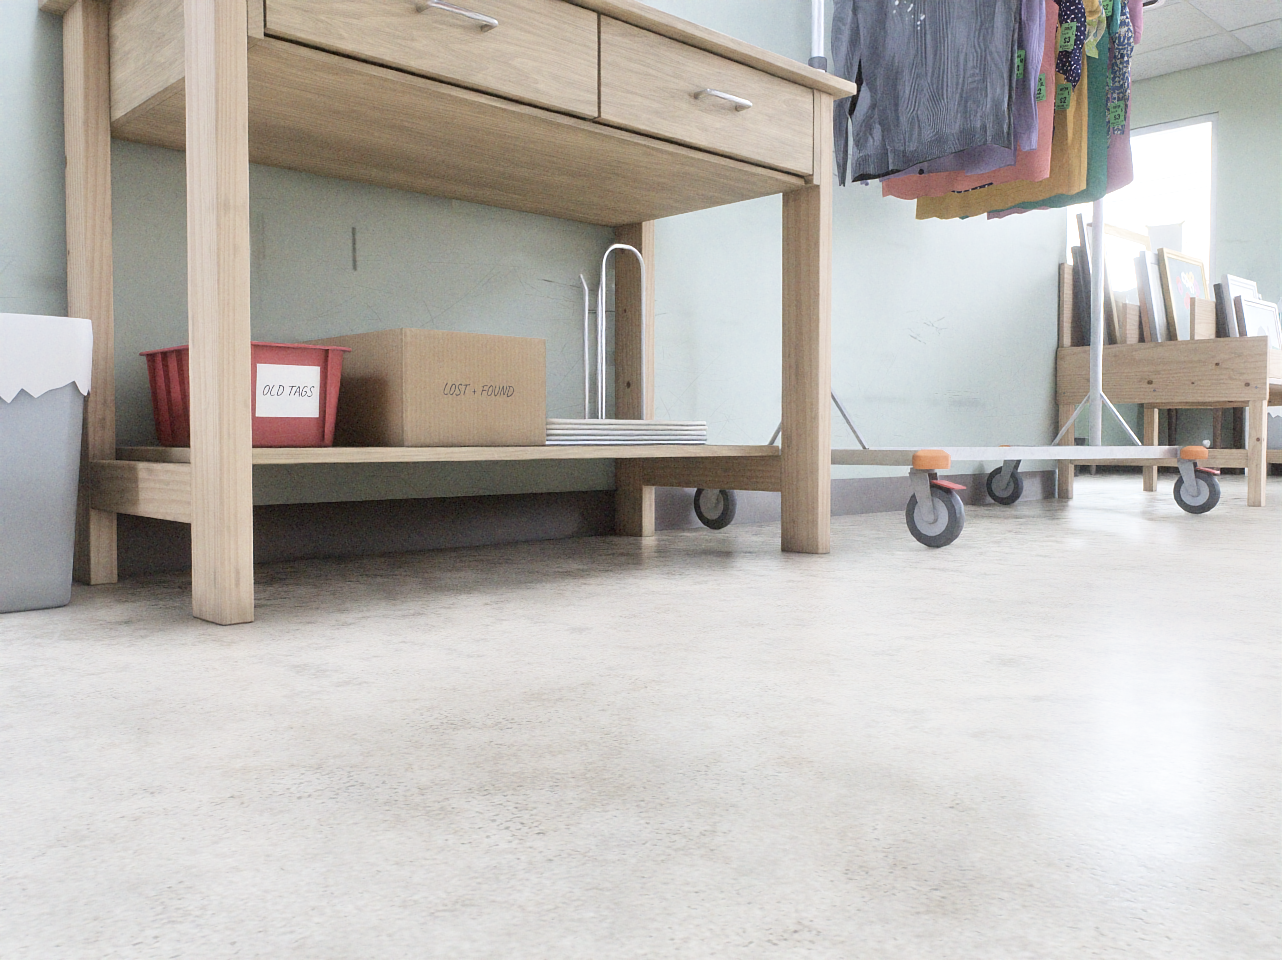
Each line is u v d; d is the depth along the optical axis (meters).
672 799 0.641
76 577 1.616
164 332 1.729
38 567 1.339
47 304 1.612
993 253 3.515
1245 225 6.338
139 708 0.856
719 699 0.885
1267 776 0.684
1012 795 0.648
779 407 2.788
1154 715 0.834
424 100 1.470
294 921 0.479
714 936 0.465
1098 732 0.786
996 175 2.614
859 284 3.014
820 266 1.969
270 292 1.848
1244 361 3.383
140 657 1.055
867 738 0.771
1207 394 3.463
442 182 1.942
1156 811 0.620
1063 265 3.815
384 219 1.994
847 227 2.969
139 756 0.727
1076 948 0.454
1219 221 6.440
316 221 1.902
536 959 0.444
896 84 2.606
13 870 0.535
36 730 0.792
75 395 1.353
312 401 1.495
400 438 1.548
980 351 3.473
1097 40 2.695
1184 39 6.068
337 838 0.578
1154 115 6.696
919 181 2.783
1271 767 0.703
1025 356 3.678
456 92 1.450
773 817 0.610
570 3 1.566
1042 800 0.639
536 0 1.513
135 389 1.701
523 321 2.218
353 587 1.548
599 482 2.371
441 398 1.584
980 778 0.680
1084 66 2.637
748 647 1.105
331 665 1.018
